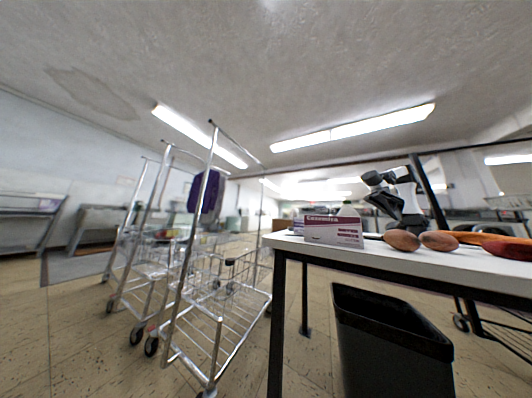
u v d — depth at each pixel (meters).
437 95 1.485
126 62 1.334
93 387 0.506
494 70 1.220
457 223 1.662
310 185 5.795
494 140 1.823
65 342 0.665
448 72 1.258
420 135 2.161
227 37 1.101
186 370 0.578
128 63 1.342
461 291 0.244
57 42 1.203
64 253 1.876
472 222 1.604
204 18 1.001
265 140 2.562
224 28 1.048
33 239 1.800
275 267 0.419
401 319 0.611
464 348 0.762
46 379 0.521
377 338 0.474
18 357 0.589
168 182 3.404
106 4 0.960
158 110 1.872
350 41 1.081
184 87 1.566
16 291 1.022
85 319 0.807
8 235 1.659
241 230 5.511
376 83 1.395
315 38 1.075
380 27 0.994
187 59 1.277
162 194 3.235
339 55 1.177
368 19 0.958
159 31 1.088
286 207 11.516
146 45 1.186
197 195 1.368
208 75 1.414
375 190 0.469
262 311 0.811
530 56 1.108
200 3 0.930
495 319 1.024
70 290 1.072
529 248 0.299
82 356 0.608
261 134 2.381
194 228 0.627
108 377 0.538
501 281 0.203
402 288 1.432
